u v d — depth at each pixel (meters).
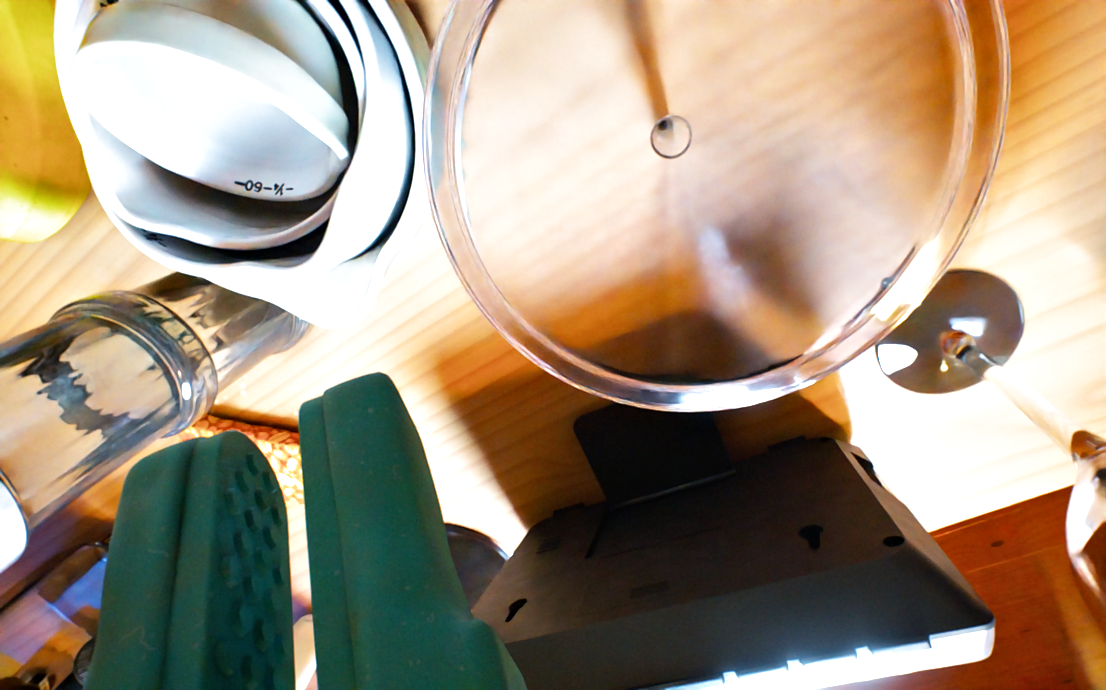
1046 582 1.433
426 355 0.262
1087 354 0.225
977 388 0.237
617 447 0.264
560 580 0.212
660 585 0.179
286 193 0.163
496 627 0.194
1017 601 1.473
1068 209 0.201
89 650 0.270
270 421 0.292
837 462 0.216
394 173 0.156
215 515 0.053
